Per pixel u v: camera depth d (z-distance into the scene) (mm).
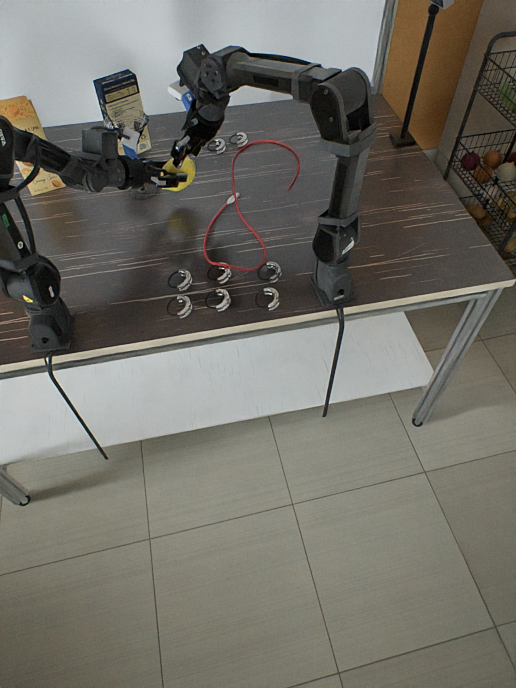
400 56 2142
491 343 1889
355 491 1539
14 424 1436
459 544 1441
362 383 1512
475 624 1315
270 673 1253
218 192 1280
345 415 1703
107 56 1368
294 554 1427
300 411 1715
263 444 1640
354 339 1617
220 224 1201
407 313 1985
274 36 1417
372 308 1054
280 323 1029
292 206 1242
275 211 1230
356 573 1394
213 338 1045
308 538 1454
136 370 1549
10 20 1255
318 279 1047
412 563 1409
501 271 1094
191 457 1614
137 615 1335
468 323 1218
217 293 1061
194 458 1611
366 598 1355
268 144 1417
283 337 1624
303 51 1467
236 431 1670
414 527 1470
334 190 862
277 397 1484
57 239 1173
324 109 749
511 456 1606
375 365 1553
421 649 1282
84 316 1024
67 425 1433
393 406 1723
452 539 1448
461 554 1423
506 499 1520
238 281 1082
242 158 1375
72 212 1235
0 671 1260
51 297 905
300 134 1448
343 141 762
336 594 1362
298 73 772
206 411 1457
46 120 1472
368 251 1138
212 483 1559
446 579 1383
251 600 1355
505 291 2054
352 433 1661
